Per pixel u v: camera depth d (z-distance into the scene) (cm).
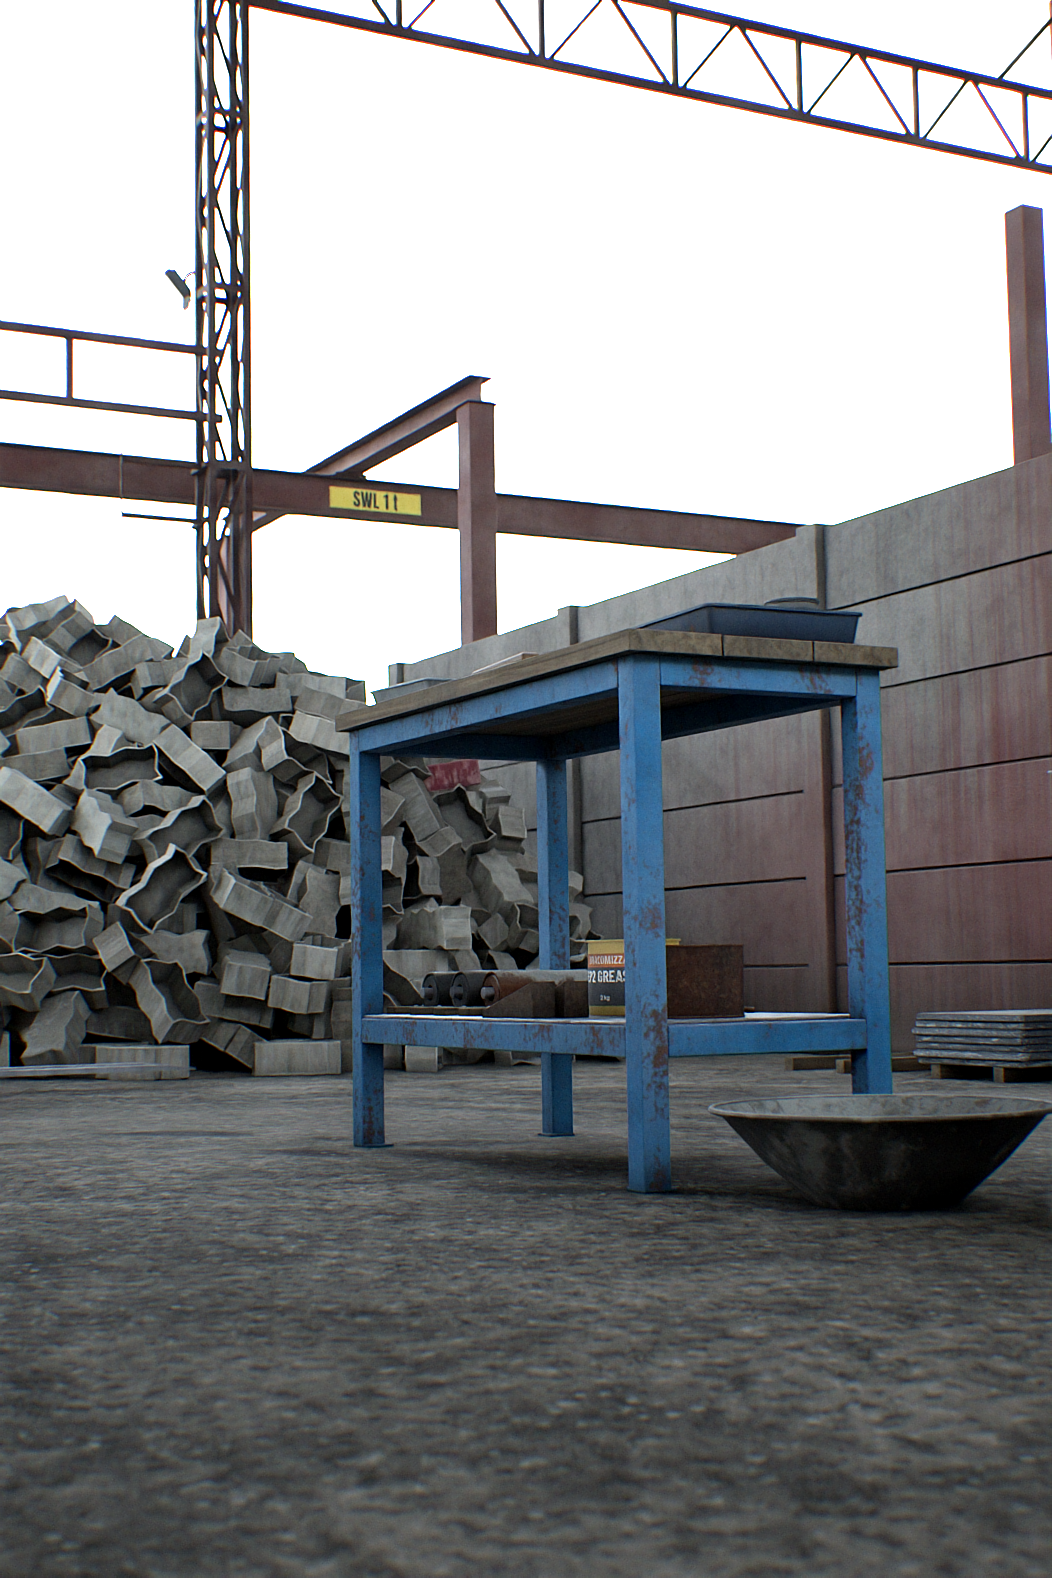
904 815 715.8
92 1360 174.1
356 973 388.3
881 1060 317.3
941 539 702.1
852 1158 263.2
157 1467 135.6
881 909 319.6
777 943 781.0
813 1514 121.2
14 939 689.1
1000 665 676.3
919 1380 159.8
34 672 879.1
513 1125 432.1
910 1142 260.2
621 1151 365.9
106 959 670.9
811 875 756.6
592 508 1397.6
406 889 786.8
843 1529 117.9
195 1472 134.1
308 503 1302.0
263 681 809.9
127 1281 219.1
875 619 733.0
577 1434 143.2
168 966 679.6
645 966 299.4
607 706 364.0
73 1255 240.4
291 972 683.6
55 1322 193.7
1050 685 653.9
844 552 749.8
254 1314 196.3
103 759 748.4
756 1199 286.5
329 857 756.5
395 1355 174.0
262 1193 305.4
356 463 1282.3
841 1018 320.1
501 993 364.9
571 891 851.3
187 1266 229.7
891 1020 719.2
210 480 1201.0
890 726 724.3
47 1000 677.3
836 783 751.0
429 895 769.2
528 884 846.1
